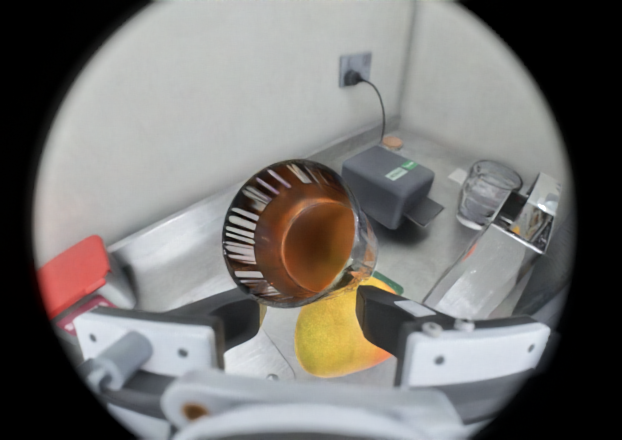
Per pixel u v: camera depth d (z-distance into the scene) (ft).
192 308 0.301
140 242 1.437
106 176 1.205
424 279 1.307
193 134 1.405
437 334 0.178
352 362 0.795
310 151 2.038
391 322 0.324
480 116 1.990
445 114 2.244
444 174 2.004
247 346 1.046
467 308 0.980
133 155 1.245
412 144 2.393
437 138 2.443
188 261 1.470
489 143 2.044
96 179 1.176
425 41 2.008
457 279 0.957
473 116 2.040
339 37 1.636
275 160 1.932
